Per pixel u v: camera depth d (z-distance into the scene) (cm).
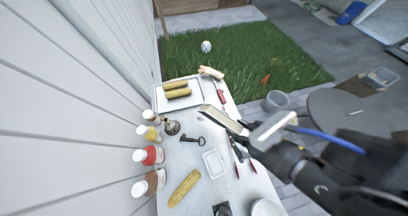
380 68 125.0
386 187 9.3
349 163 11.9
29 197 21.6
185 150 53.7
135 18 120.6
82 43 42.8
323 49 221.3
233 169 49.7
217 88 69.3
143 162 37.1
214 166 47.7
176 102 66.4
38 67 27.7
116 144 47.9
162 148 52.8
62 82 32.4
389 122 148.1
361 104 114.3
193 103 66.0
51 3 34.9
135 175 56.0
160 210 43.3
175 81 68.6
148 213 59.1
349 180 11.9
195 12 299.2
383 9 299.1
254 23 264.6
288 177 16.5
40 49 29.0
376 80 115.3
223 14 293.0
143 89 82.6
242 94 167.3
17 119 22.4
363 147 11.5
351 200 9.9
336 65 199.7
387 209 8.0
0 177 19.0
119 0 88.6
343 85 141.8
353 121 103.2
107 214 36.4
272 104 135.3
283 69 180.8
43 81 28.3
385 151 10.0
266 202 43.0
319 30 253.5
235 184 47.1
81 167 32.0
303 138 139.2
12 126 21.6
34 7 29.9
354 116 105.1
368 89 123.5
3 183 19.2
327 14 288.3
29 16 28.3
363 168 10.9
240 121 30.3
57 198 25.5
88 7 44.0
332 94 120.4
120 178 45.6
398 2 318.4
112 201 39.4
